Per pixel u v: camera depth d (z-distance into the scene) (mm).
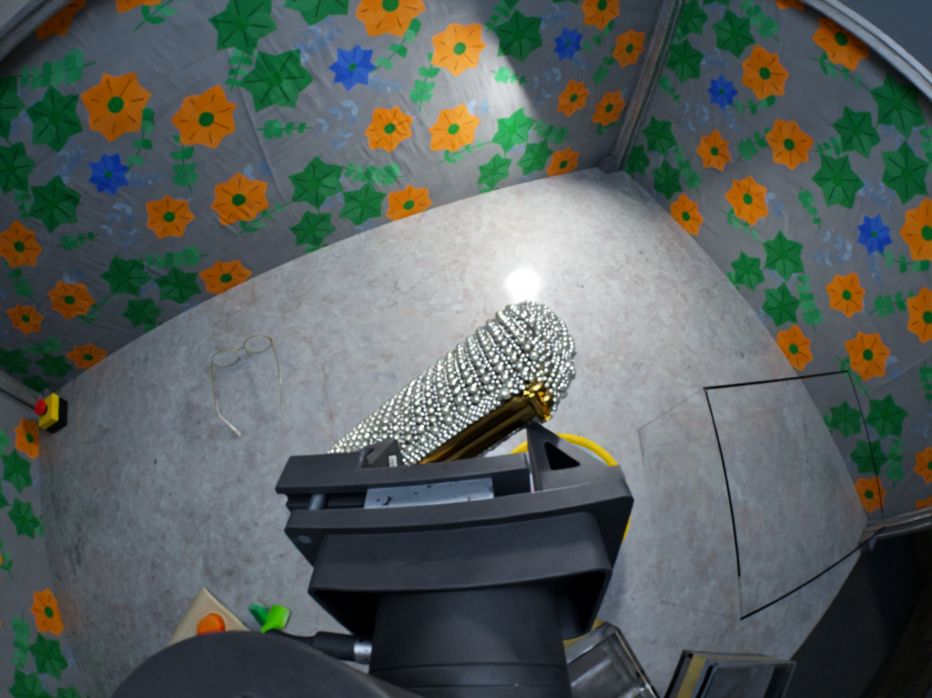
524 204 817
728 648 389
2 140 166
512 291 698
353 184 646
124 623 366
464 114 615
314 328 652
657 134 743
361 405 588
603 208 827
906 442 355
